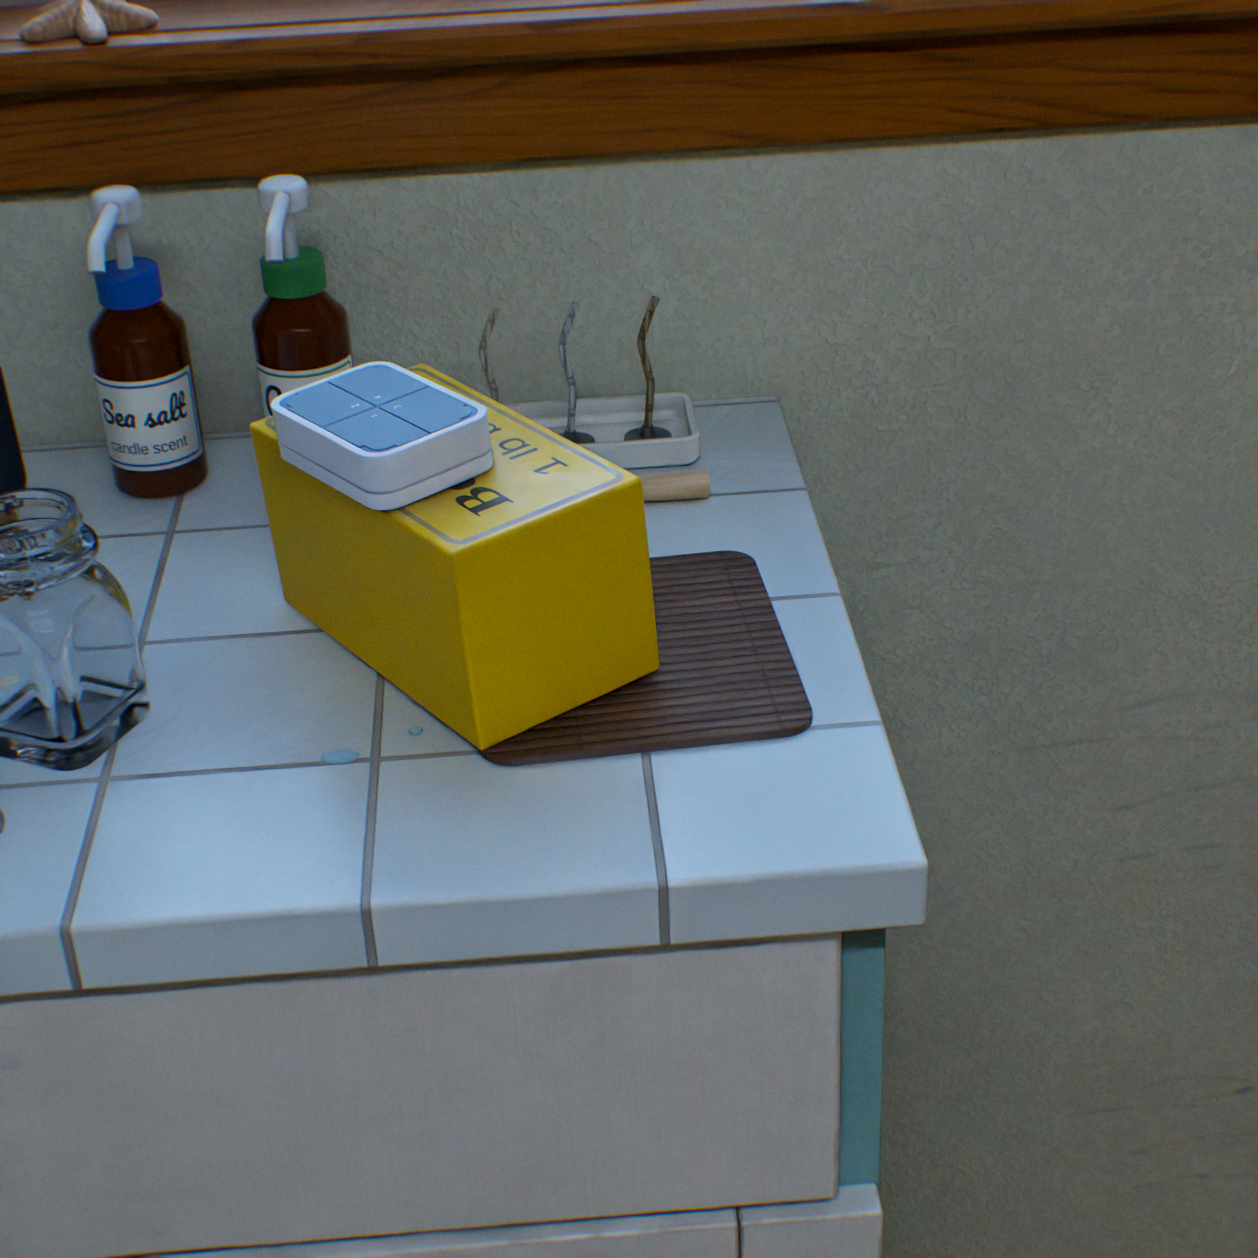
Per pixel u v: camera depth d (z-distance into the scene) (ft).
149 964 2.501
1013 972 4.484
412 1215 2.786
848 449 3.842
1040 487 3.907
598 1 3.430
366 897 2.494
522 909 2.498
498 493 2.719
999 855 4.326
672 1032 2.659
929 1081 4.622
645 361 3.477
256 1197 2.752
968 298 3.710
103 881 2.544
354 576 2.868
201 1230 2.774
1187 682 4.145
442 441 2.709
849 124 3.499
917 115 3.499
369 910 2.484
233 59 3.320
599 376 3.737
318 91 3.413
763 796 2.640
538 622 2.707
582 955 2.588
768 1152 2.773
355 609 2.909
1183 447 3.886
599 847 2.561
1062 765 4.224
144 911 2.489
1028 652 4.086
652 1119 2.730
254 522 3.371
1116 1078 4.655
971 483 3.893
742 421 3.628
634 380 3.745
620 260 3.632
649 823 2.600
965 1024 4.547
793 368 3.754
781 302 3.690
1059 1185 4.807
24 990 2.508
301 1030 2.617
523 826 2.606
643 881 2.499
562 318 3.678
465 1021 2.628
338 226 3.568
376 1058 2.648
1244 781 4.274
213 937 2.488
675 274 3.651
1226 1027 4.602
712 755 2.726
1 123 3.404
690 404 3.572
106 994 2.569
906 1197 4.793
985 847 4.314
